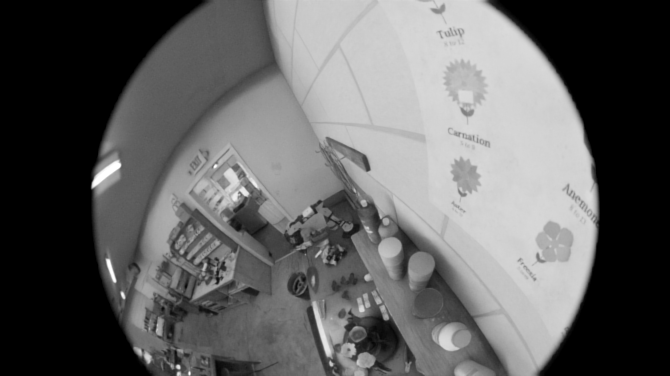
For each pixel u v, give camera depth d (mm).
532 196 57
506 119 53
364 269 1001
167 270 1611
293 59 446
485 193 119
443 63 70
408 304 353
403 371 424
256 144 1397
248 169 1509
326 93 429
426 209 298
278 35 324
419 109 155
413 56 90
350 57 181
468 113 88
